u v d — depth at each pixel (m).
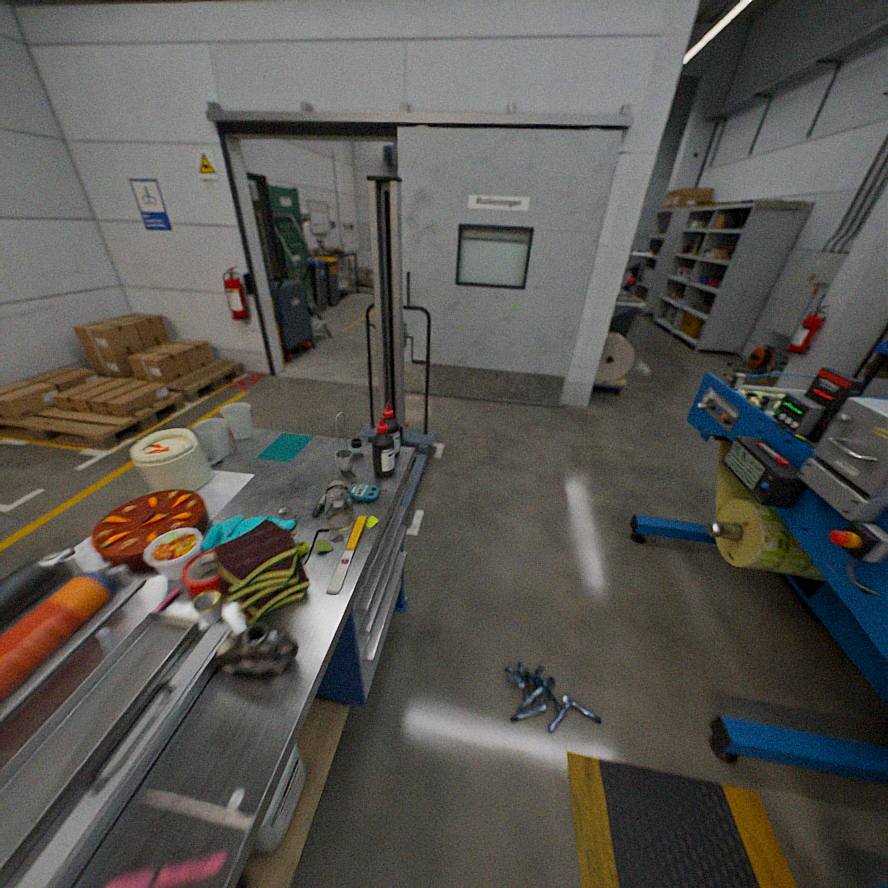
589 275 3.195
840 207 4.264
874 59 4.063
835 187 4.363
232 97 2.968
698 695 1.483
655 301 7.969
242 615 0.753
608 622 1.743
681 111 8.082
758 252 5.003
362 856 1.072
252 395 3.754
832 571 1.091
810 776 1.274
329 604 0.787
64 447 2.814
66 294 3.497
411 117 2.775
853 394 1.131
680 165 7.573
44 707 0.605
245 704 0.621
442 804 1.175
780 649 1.662
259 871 0.928
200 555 0.824
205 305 3.941
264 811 0.528
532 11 2.456
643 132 2.670
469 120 2.728
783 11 5.656
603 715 1.408
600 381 4.162
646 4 2.358
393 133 2.905
